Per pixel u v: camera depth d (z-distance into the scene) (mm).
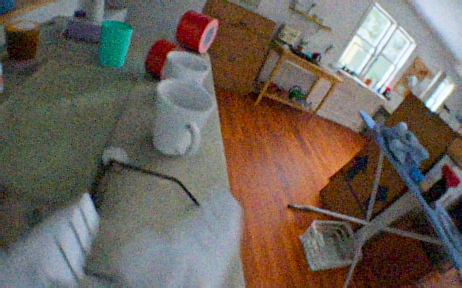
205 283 62
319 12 2459
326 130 3312
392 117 1465
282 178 1975
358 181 1661
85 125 323
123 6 1107
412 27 2578
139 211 271
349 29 2627
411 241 1111
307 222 1690
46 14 531
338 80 2635
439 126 1095
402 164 992
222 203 100
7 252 156
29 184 215
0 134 233
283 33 2493
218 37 2448
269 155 2155
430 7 1835
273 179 1914
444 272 1854
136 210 270
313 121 3339
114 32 424
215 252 69
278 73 3026
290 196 1840
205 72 418
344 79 3183
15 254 55
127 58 549
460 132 3763
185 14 694
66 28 549
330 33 2663
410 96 1332
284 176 2009
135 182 300
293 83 3160
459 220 1234
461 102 3756
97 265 201
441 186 767
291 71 3022
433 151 1115
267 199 1705
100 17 523
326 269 1403
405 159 1073
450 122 4057
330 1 2359
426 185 997
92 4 487
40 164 241
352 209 1648
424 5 1925
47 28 509
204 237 76
